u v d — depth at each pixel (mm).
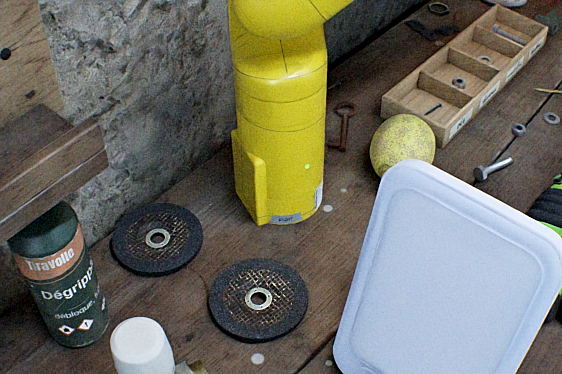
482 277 498
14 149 514
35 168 466
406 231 528
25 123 536
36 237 552
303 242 759
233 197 808
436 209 504
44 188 482
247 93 662
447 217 500
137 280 726
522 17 1024
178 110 787
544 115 903
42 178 476
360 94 939
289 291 702
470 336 524
